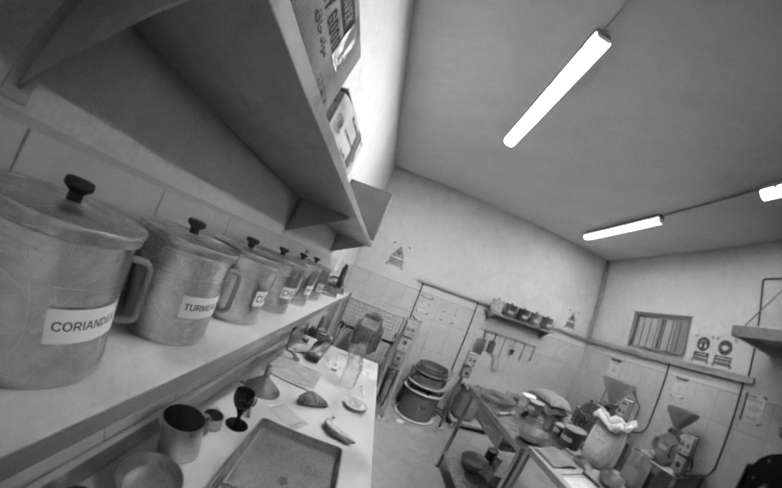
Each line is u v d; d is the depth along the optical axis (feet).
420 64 5.713
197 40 0.718
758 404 3.432
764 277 4.394
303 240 4.207
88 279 0.463
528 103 5.568
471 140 8.085
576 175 7.320
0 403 0.243
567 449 3.666
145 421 1.382
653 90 3.492
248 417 2.355
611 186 6.904
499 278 11.991
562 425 4.792
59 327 0.394
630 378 8.309
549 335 11.791
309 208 3.377
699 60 2.463
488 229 12.253
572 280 12.222
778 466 1.866
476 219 12.275
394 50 4.462
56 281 0.380
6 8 0.255
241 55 0.775
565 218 10.362
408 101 7.332
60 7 0.377
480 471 5.898
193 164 1.428
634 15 2.535
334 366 4.904
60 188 0.532
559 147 6.530
